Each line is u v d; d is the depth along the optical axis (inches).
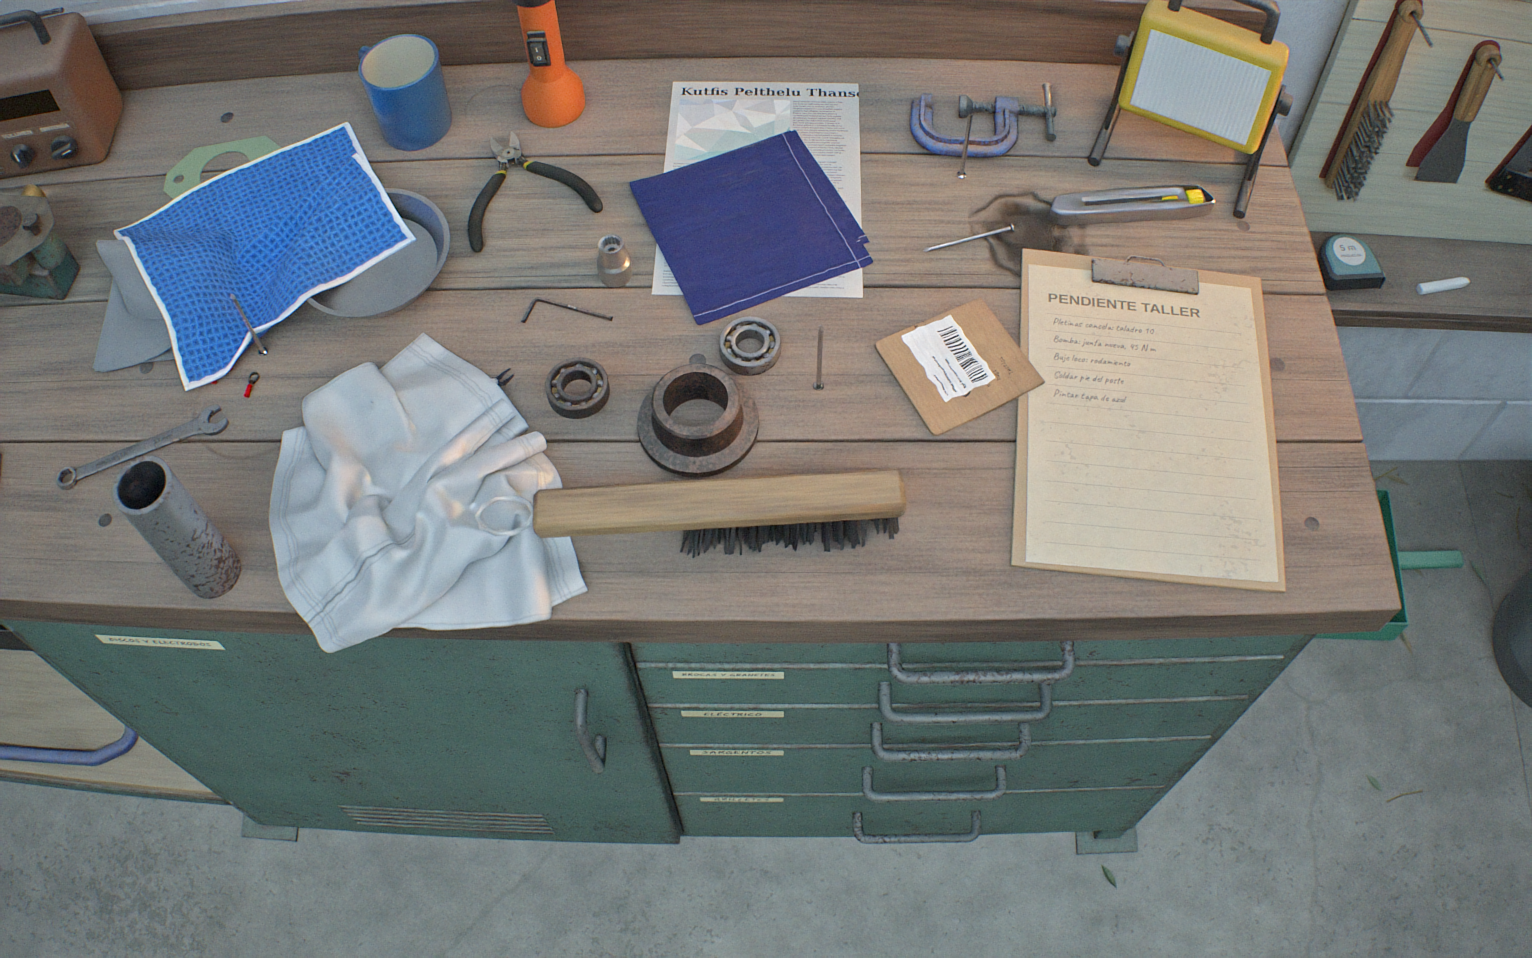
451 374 43.72
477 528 39.87
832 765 56.38
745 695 48.53
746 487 38.83
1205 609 39.50
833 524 40.07
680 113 50.31
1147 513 41.01
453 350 44.86
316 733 52.49
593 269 46.51
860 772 57.33
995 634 40.57
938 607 39.76
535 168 48.56
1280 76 43.14
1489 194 56.95
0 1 48.62
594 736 51.42
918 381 43.70
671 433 41.18
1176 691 48.46
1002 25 50.01
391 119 48.05
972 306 45.23
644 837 66.33
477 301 45.91
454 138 50.01
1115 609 39.59
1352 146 53.40
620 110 50.54
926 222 47.38
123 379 44.58
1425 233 59.85
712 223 47.21
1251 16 48.76
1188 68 44.45
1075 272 45.91
